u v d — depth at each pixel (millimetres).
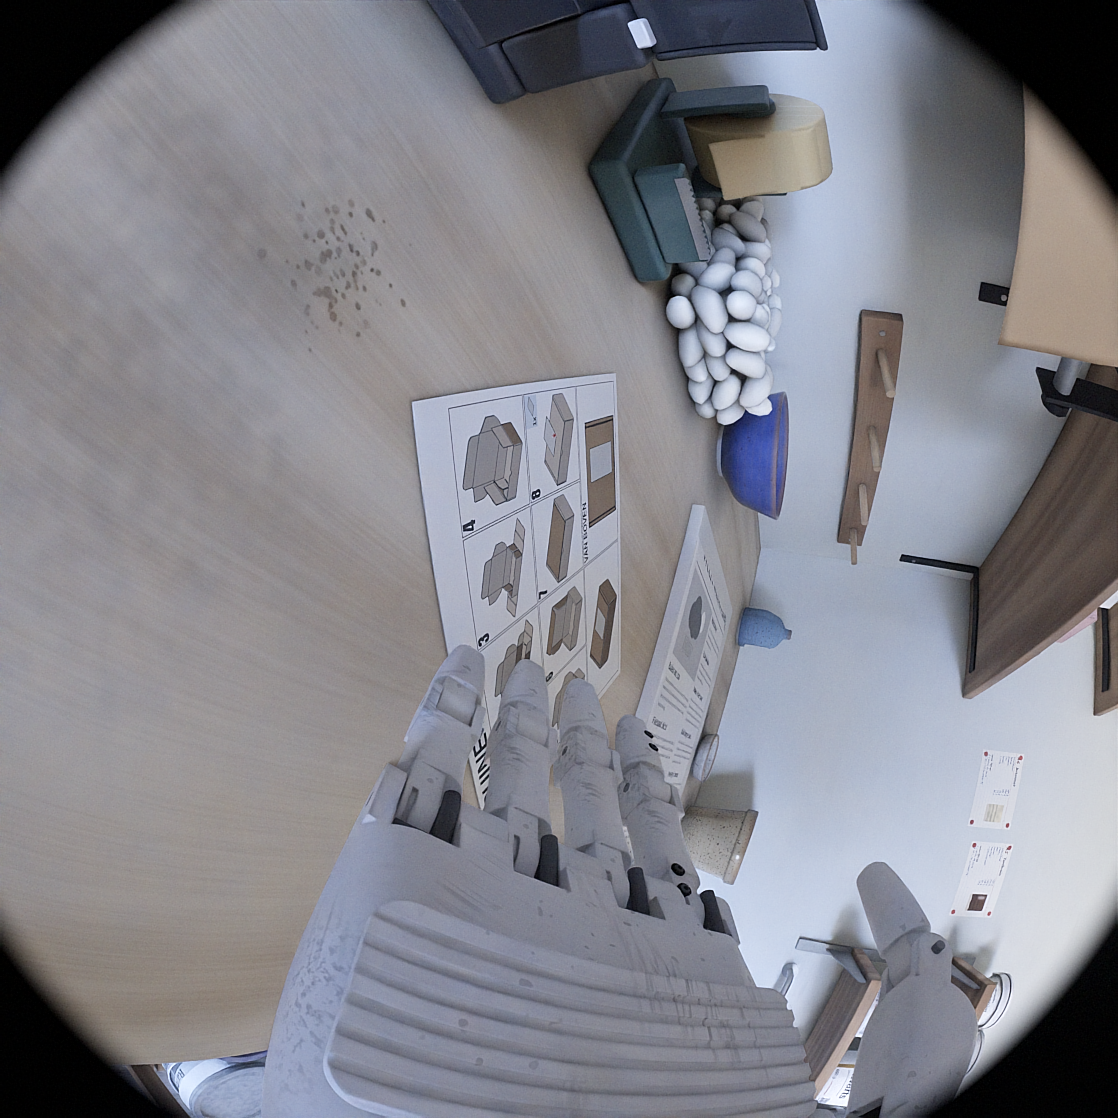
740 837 663
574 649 283
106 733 80
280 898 124
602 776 119
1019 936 437
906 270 375
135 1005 67
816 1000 578
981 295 339
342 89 96
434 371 161
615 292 269
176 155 66
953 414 505
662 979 53
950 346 423
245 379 104
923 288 381
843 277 424
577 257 227
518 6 75
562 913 64
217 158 76
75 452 70
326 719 141
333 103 96
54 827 63
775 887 728
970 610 771
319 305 117
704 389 390
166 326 82
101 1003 56
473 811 82
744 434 487
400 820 69
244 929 110
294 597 128
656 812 117
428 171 135
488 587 205
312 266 111
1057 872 457
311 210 105
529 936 56
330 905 50
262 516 116
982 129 189
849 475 691
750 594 974
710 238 358
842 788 762
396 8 94
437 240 148
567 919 63
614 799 113
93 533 76
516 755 109
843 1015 452
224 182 81
